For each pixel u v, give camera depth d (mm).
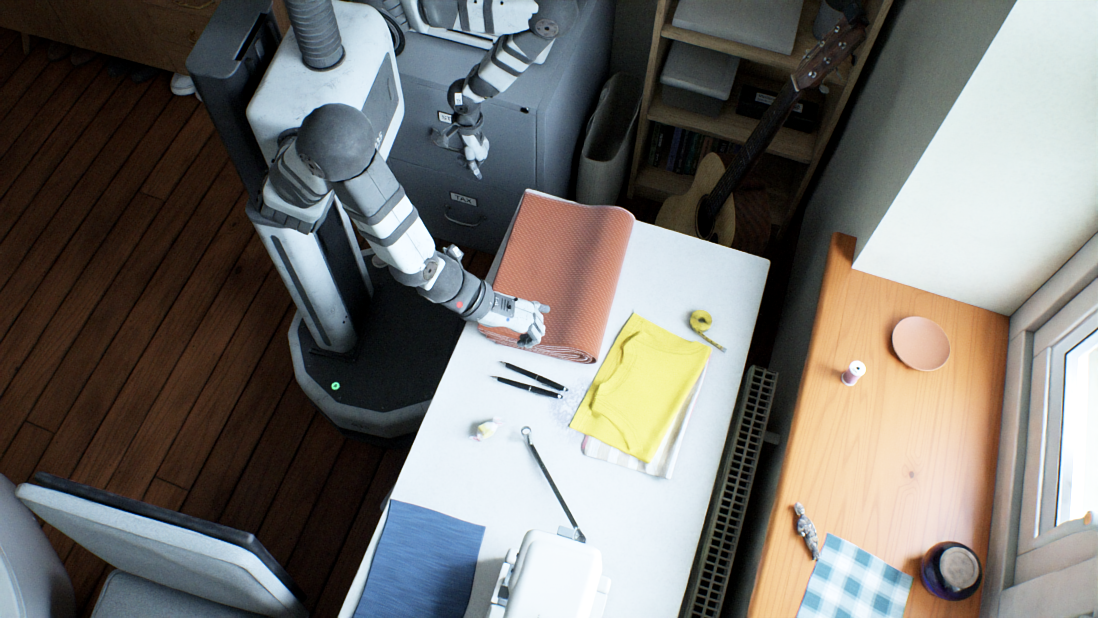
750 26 1978
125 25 2459
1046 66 993
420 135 2108
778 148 2221
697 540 1373
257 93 1231
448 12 1380
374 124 1334
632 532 1379
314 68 1252
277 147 1271
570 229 1620
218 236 2536
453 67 1929
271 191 1142
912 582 1218
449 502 1399
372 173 981
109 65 2840
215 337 2369
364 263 2034
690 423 1473
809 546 1237
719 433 1464
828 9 1903
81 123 2755
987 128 1112
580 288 1536
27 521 1973
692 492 1412
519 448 1447
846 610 1199
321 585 2041
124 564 1455
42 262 2484
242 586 1305
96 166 2665
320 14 1164
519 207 1637
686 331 1560
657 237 1660
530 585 1058
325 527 2112
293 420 2252
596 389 1498
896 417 1348
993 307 1439
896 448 1322
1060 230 1222
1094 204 1152
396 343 2098
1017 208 1217
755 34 1965
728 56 2221
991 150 1142
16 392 2274
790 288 2230
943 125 1137
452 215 2394
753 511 1713
